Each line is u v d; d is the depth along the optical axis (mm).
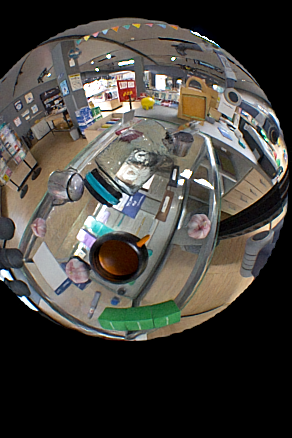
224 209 775
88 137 965
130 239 142
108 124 1067
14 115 1548
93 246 132
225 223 465
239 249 453
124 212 426
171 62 2366
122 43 805
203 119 223
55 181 194
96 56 1559
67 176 200
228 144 356
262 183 223
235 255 435
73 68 884
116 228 582
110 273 133
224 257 515
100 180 173
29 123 2620
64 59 526
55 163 1845
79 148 2011
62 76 923
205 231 142
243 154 304
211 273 458
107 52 1386
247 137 352
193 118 249
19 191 1514
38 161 2098
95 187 164
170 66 3178
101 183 172
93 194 169
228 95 136
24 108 1886
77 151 1952
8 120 1344
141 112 616
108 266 145
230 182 596
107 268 142
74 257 296
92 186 165
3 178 820
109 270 139
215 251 625
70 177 204
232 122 1031
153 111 624
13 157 985
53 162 1885
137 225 582
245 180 396
